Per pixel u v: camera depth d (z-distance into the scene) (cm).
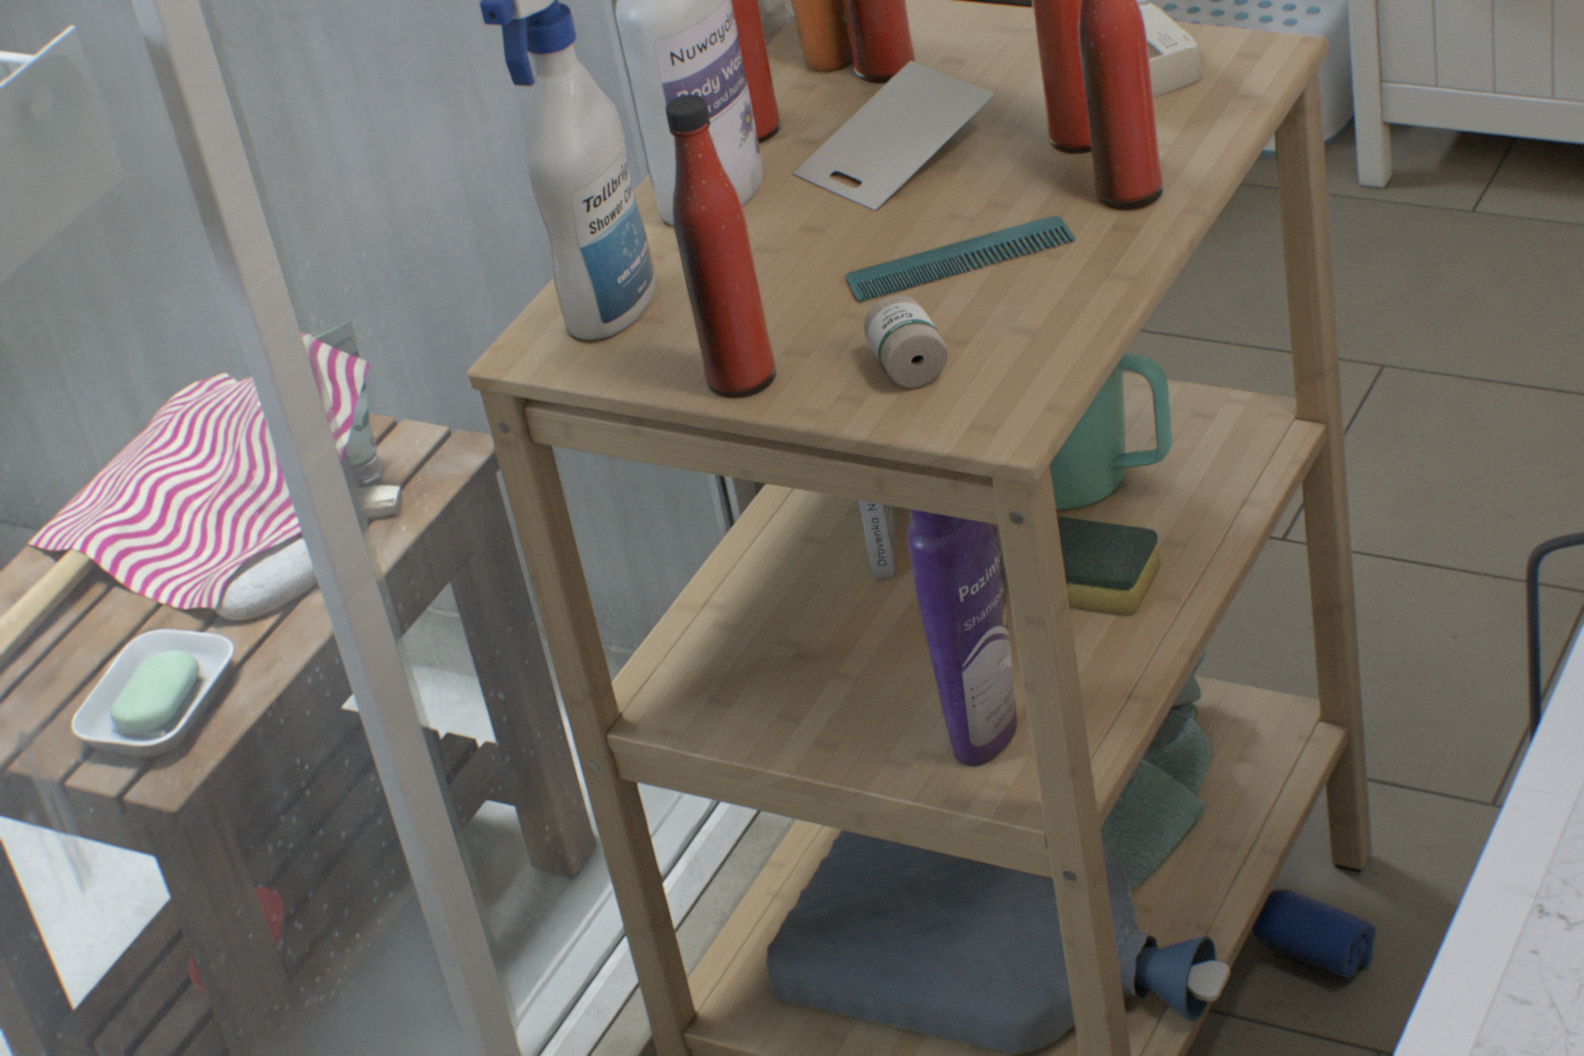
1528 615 158.6
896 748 219.8
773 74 232.8
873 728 221.9
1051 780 206.7
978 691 212.8
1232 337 336.8
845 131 221.9
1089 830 209.7
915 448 193.1
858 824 219.5
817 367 201.4
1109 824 253.6
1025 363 198.2
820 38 229.6
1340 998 259.5
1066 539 230.2
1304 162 228.1
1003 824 212.1
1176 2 369.6
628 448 206.7
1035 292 204.4
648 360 205.2
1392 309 336.3
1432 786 277.6
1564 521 303.7
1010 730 217.8
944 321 203.3
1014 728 218.5
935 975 237.7
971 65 229.3
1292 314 237.0
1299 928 259.7
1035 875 244.3
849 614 232.4
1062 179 214.8
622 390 202.9
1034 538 193.9
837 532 240.6
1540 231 343.6
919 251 210.5
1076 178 214.7
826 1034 241.9
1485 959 136.6
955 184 216.5
